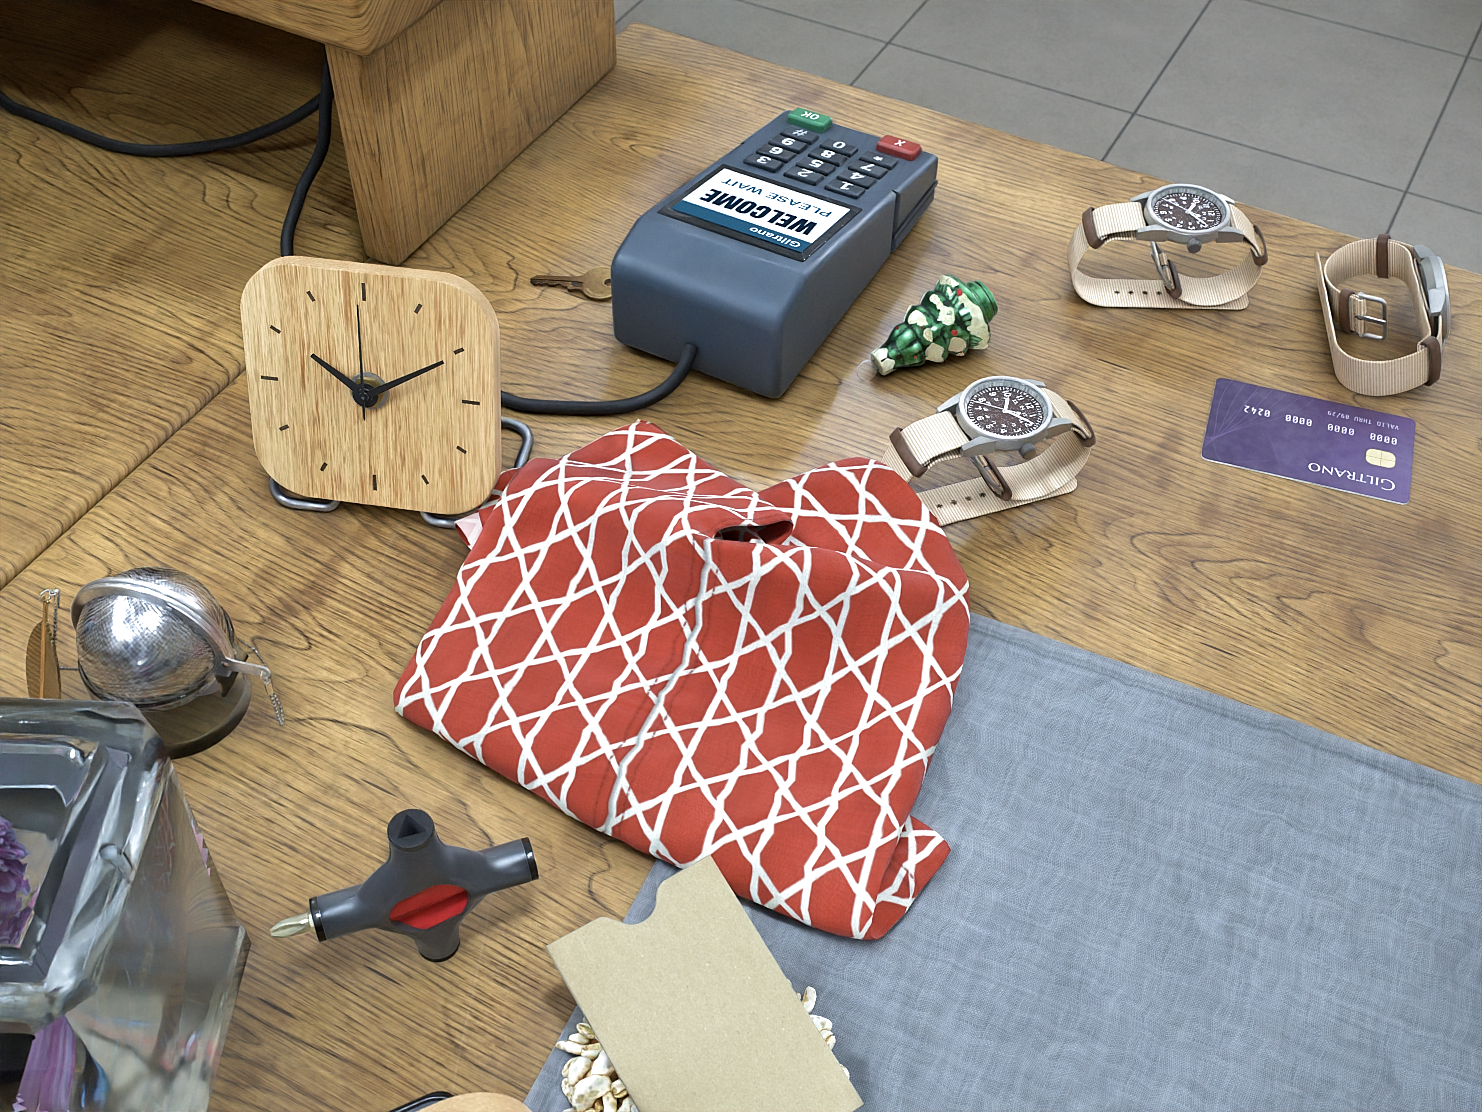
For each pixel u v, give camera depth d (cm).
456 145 79.4
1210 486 69.6
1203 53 261.7
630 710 59.3
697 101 88.5
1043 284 78.4
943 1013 53.5
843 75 256.8
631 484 65.5
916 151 79.4
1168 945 55.2
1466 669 63.2
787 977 54.3
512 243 80.2
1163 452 70.9
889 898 55.5
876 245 76.4
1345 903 56.3
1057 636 64.1
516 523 64.8
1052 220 81.8
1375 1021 53.4
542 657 61.4
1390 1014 53.6
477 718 59.2
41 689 59.9
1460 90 255.2
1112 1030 53.1
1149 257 79.9
